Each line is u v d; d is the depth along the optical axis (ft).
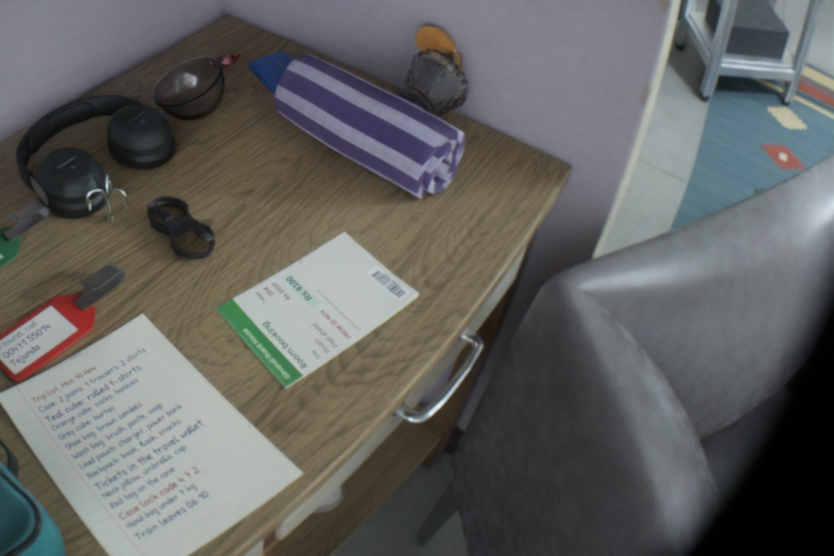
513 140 2.232
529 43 2.072
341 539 2.640
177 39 3.262
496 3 2.130
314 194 2.221
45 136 2.628
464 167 2.177
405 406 1.732
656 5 1.600
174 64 3.037
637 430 1.152
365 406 1.512
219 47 3.100
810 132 4.218
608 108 1.874
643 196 4.494
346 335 1.716
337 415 1.510
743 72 4.803
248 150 2.472
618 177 1.911
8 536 1.325
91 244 2.192
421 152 2.023
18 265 2.152
